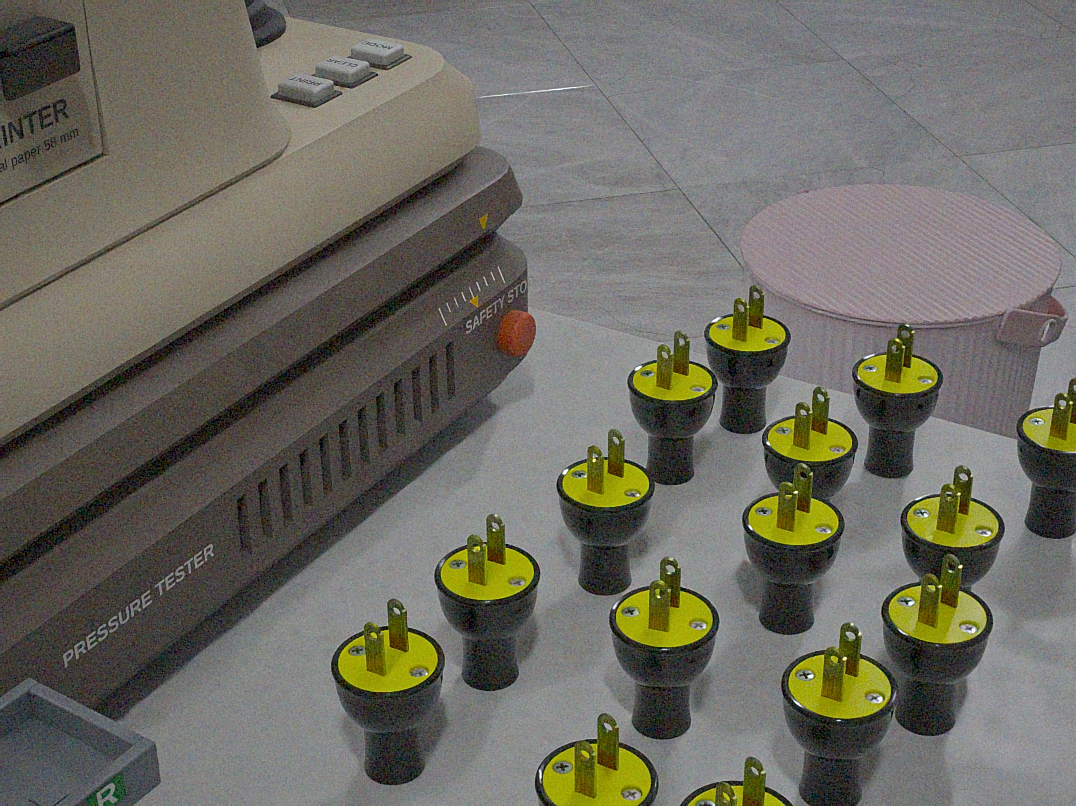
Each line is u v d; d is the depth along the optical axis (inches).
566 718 23.25
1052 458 25.59
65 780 18.40
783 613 24.52
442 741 22.90
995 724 23.06
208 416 23.26
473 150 29.11
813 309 69.21
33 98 20.90
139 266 22.63
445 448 28.81
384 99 26.57
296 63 27.80
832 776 21.48
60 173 21.60
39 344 21.28
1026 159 114.24
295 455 24.61
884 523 26.90
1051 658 24.17
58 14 20.89
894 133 118.04
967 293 69.67
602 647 24.47
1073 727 22.99
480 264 28.14
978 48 131.40
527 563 23.37
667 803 21.90
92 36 21.52
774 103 122.73
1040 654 24.25
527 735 22.98
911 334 27.29
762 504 24.46
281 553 25.12
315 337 24.86
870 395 27.12
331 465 25.42
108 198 22.26
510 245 29.14
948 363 69.07
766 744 22.78
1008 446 28.68
